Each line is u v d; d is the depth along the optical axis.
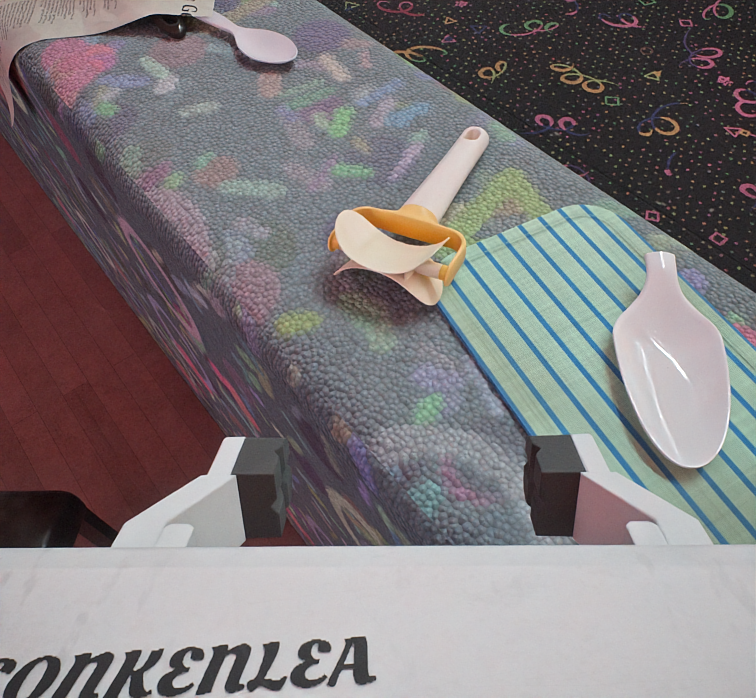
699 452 0.272
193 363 0.744
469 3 2.180
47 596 0.095
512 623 0.089
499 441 0.290
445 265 0.317
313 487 0.484
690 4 2.133
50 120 0.520
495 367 0.308
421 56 2.014
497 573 0.097
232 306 0.355
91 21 0.494
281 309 0.337
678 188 1.648
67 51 0.479
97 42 0.484
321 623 0.089
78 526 0.745
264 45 0.471
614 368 0.305
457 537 0.272
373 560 0.100
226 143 0.413
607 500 0.129
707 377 0.295
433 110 0.425
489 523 0.269
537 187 0.381
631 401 0.284
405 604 0.092
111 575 0.098
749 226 1.567
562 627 0.088
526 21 2.107
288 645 0.086
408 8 2.175
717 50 1.982
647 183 1.662
